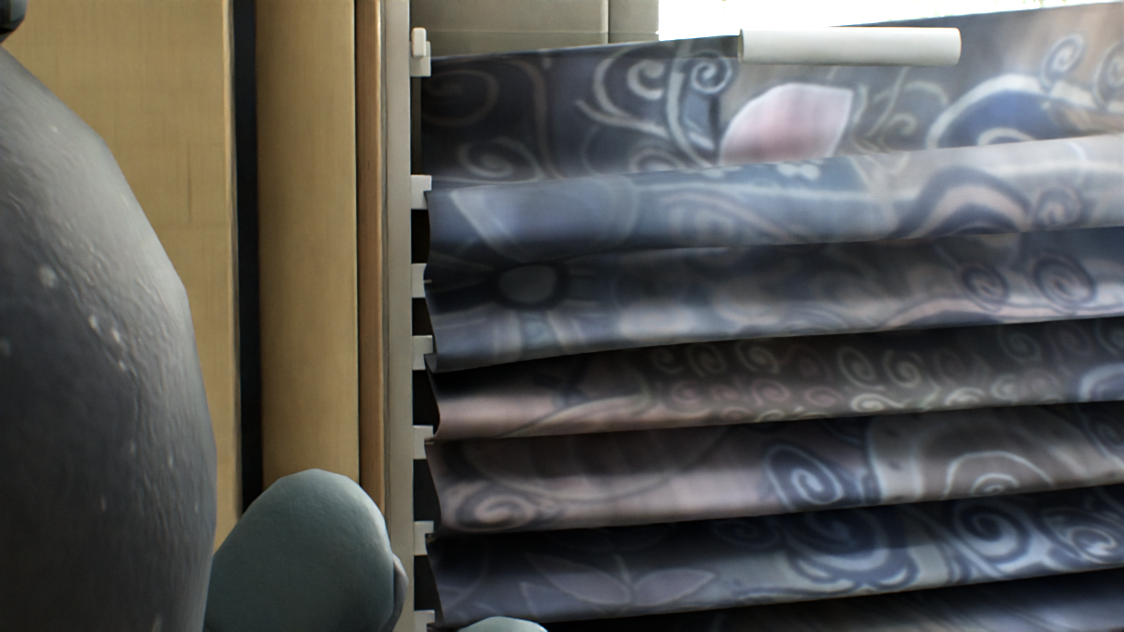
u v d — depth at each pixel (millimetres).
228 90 459
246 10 625
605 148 615
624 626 587
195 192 449
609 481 558
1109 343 612
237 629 137
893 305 567
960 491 583
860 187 553
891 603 614
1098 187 564
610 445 582
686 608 559
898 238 557
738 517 608
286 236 493
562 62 580
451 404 535
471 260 543
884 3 4737
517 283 570
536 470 561
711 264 584
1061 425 617
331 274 497
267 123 490
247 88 628
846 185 553
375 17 518
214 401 455
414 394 648
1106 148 573
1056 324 617
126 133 445
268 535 141
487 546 576
